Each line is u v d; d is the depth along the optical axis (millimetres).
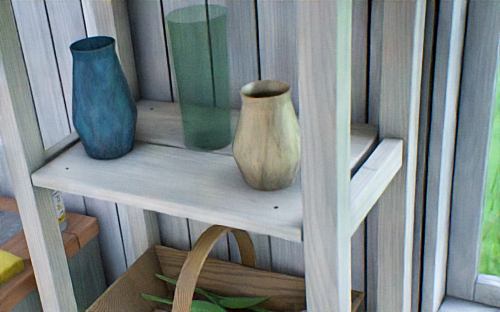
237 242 1243
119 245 1513
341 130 773
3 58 995
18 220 1510
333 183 792
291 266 1283
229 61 1158
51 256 1150
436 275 1142
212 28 1148
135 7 1211
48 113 1446
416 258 1139
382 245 1102
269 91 928
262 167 904
